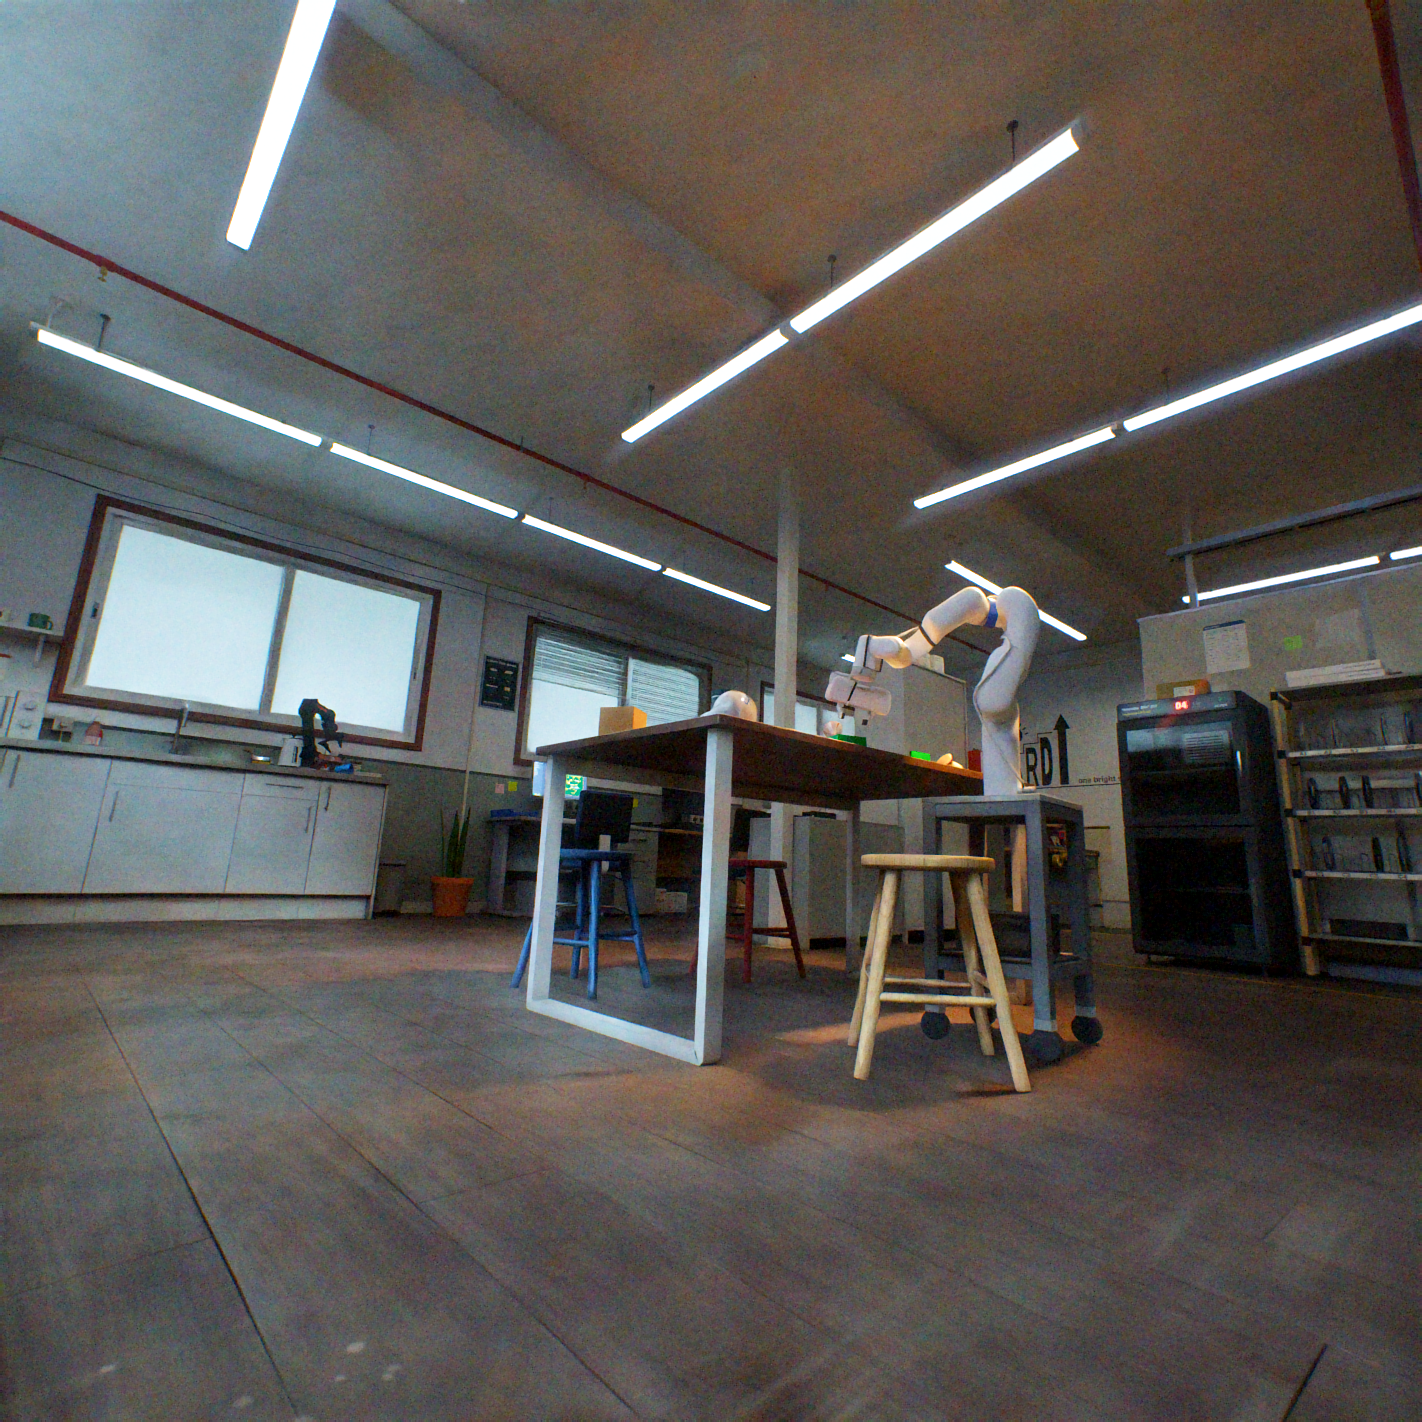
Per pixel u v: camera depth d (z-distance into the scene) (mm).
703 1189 936
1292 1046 1990
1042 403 3942
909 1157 1072
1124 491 4785
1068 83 2392
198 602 4901
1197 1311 728
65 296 3498
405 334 3619
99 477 4601
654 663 7265
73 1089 1248
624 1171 982
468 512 5443
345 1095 1247
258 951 2994
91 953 2794
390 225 3006
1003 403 3955
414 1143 1049
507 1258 757
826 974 3035
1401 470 4467
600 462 4700
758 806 8057
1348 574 5908
